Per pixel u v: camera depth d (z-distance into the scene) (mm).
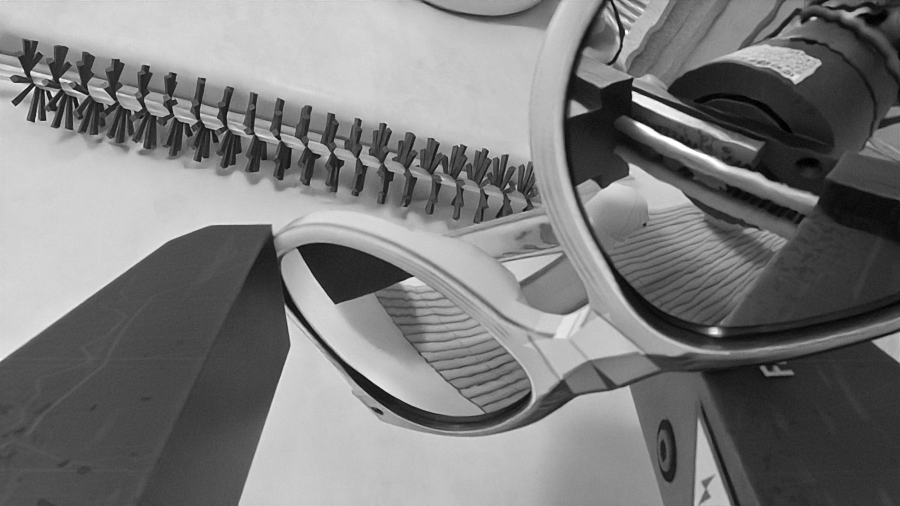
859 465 68
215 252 103
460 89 300
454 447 218
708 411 77
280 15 291
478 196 273
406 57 300
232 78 269
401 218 257
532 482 220
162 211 230
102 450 70
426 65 301
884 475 67
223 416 88
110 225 222
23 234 212
